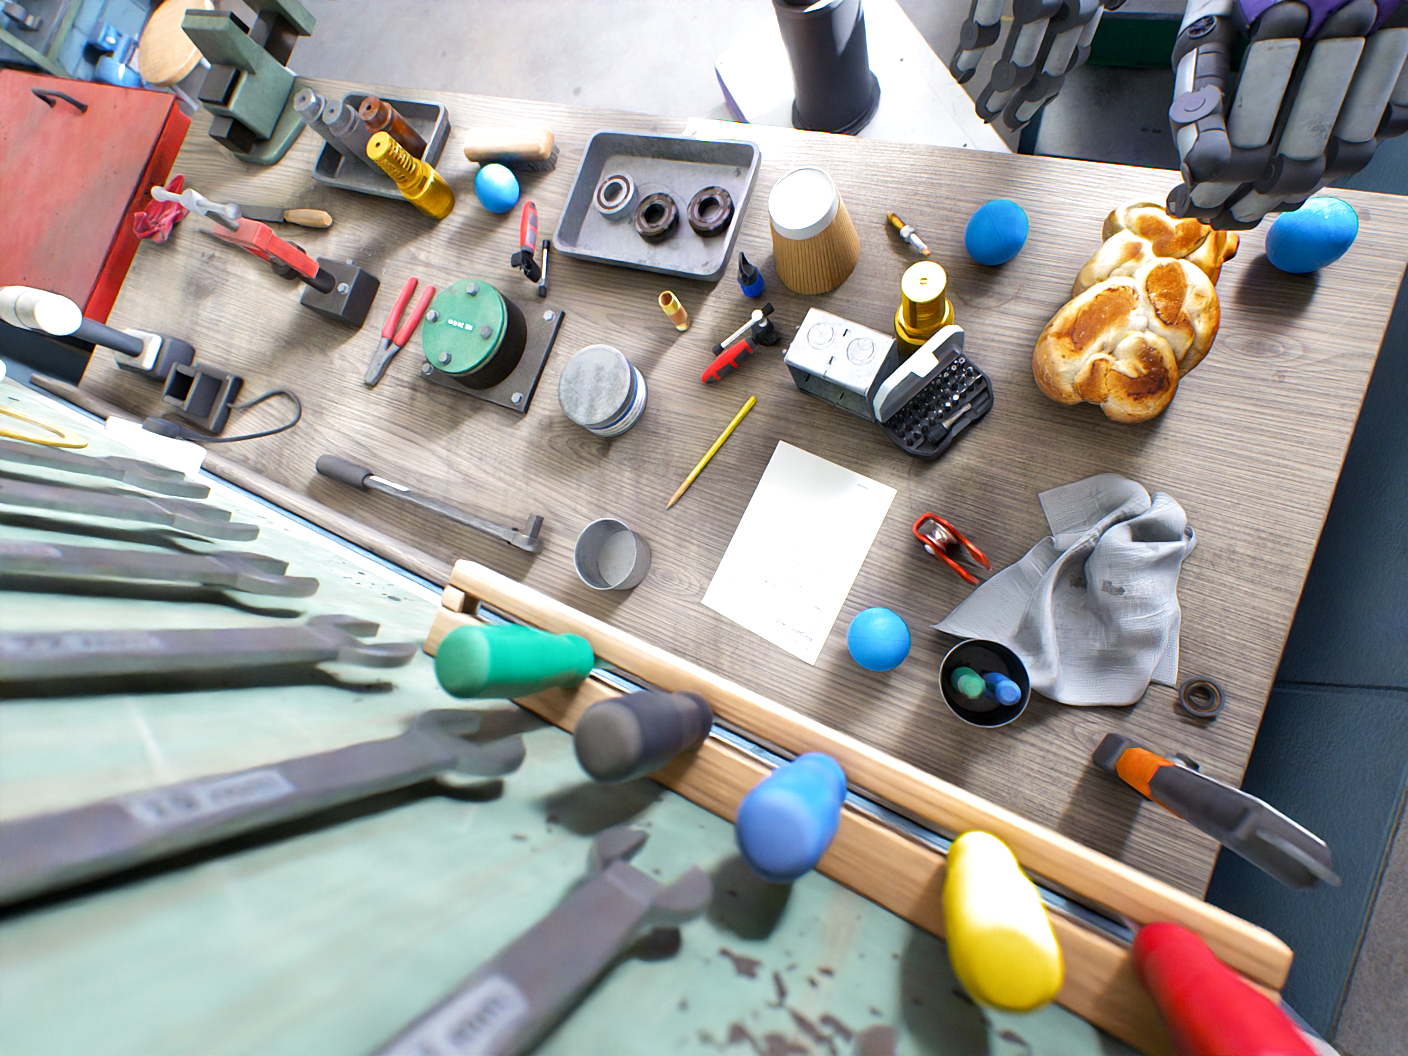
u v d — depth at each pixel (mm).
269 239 890
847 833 298
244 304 1157
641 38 2126
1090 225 707
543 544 847
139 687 226
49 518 367
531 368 908
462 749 235
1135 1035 251
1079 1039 242
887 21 1647
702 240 864
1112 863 270
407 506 954
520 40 2309
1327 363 615
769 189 846
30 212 1464
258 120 1159
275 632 274
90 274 1340
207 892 150
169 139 1380
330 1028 128
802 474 764
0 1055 102
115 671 209
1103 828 610
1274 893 574
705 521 795
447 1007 126
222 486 939
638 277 889
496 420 927
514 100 1024
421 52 2472
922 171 781
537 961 146
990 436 703
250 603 359
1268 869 341
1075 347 625
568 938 157
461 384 933
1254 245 652
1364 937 462
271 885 159
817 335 689
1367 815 498
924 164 781
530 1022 129
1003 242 684
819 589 735
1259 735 685
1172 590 609
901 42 1624
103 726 196
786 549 755
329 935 151
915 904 284
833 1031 189
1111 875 263
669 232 873
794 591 744
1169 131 1410
